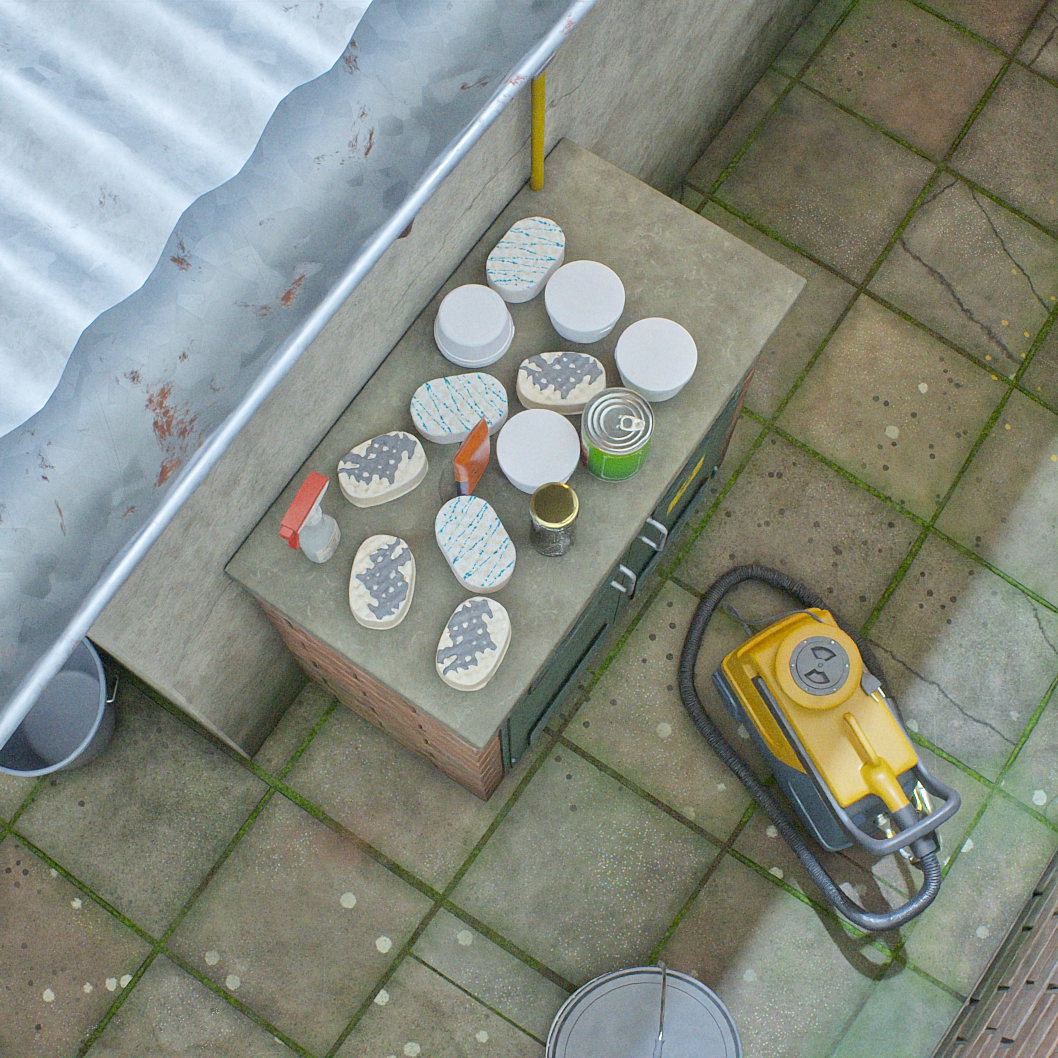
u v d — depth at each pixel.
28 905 2.873
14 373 0.695
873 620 3.051
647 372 2.204
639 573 2.865
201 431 0.820
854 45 3.475
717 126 3.349
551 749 2.974
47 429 0.809
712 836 2.921
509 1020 2.814
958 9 3.513
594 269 2.255
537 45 0.887
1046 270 3.293
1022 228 3.326
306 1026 2.807
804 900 2.878
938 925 2.862
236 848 2.912
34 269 0.691
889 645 3.033
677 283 2.325
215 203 0.842
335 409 2.234
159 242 0.711
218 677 2.476
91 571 0.797
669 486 2.263
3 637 0.792
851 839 2.616
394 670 2.143
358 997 2.825
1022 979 2.567
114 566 0.741
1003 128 3.407
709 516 3.118
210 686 2.465
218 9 0.741
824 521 3.113
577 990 2.821
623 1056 2.417
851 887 2.887
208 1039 2.798
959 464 3.151
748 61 3.242
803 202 3.339
